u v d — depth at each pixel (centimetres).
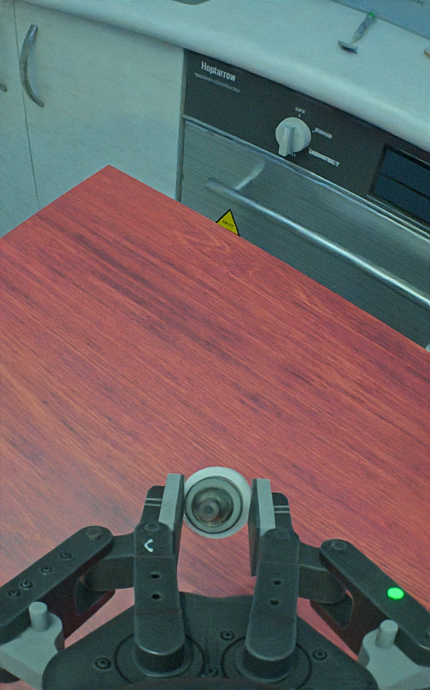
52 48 75.5
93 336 46.5
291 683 11.9
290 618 13.5
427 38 65.5
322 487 40.4
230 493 21.4
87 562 16.1
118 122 78.7
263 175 70.3
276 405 44.2
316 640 13.5
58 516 37.3
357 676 12.1
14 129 95.2
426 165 55.2
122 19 62.5
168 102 70.7
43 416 41.7
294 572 15.5
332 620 16.7
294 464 41.4
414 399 45.6
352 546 17.6
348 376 46.4
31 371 43.9
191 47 60.3
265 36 58.5
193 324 48.1
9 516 36.8
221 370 45.7
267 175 69.9
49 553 16.2
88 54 72.5
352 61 56.8
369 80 54.4
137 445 41.1
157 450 41.1
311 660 12.7
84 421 41.9
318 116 59.4
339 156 61.4
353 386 45.9
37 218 54.3
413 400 45.5
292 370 46.3
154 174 81.9
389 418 44.3
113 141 82.2
